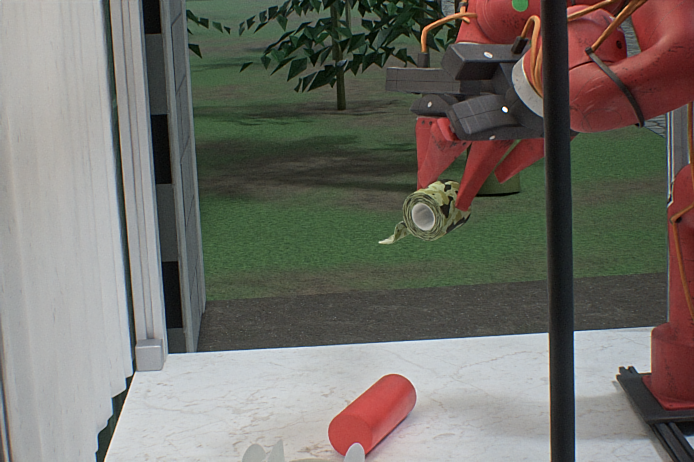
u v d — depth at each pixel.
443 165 1.539
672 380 1.791
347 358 2.146
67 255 1.687
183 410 1.954
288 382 2.050
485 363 2.089
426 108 1.697
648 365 2.038
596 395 1.927
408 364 2.103
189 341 4.409
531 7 1.601
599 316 5.058
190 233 4.894
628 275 5.583
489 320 5.083
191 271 4.809
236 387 2.040
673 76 1.377
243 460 1.390
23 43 1.474
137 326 2.160
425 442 1.792
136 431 1.881
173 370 2.130
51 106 1.649
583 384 1.974
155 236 2.134
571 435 1.083
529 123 1.503
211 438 1.844
